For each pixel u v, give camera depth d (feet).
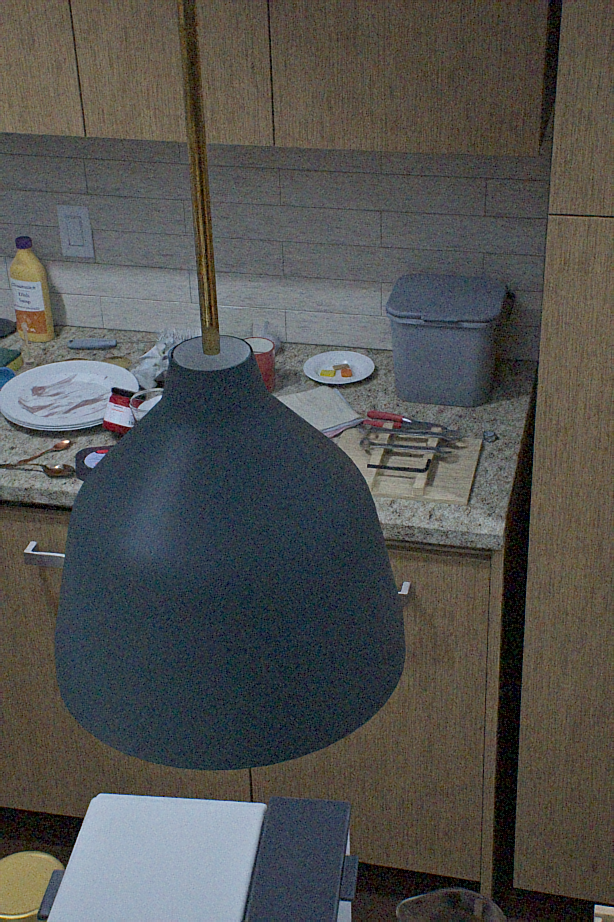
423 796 8.900
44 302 9.928
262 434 2.503
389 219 9.338
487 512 7.968
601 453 7.457
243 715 2.498
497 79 7.764
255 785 9.186
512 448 8.580
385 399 9.177
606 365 7.209
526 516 9.771
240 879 4.247
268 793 9.194
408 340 8.876
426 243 9.360
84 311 10.213
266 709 2.502
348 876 4.247
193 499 2.454
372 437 8.689
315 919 4.114
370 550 2.601
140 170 9.579
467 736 8.588
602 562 7.779
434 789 8.852
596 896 8.960
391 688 2.697
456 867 9.122
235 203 9.538
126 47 8.158
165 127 8.336
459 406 9.063
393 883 9.590
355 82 7.949
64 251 9.991
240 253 9.704
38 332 10.021
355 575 2.553
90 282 10.085
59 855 9.908
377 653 2.627
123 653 2.513
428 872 9.200
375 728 8.725
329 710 2.556
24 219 9.963
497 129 7.894
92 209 9.803
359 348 9.843
